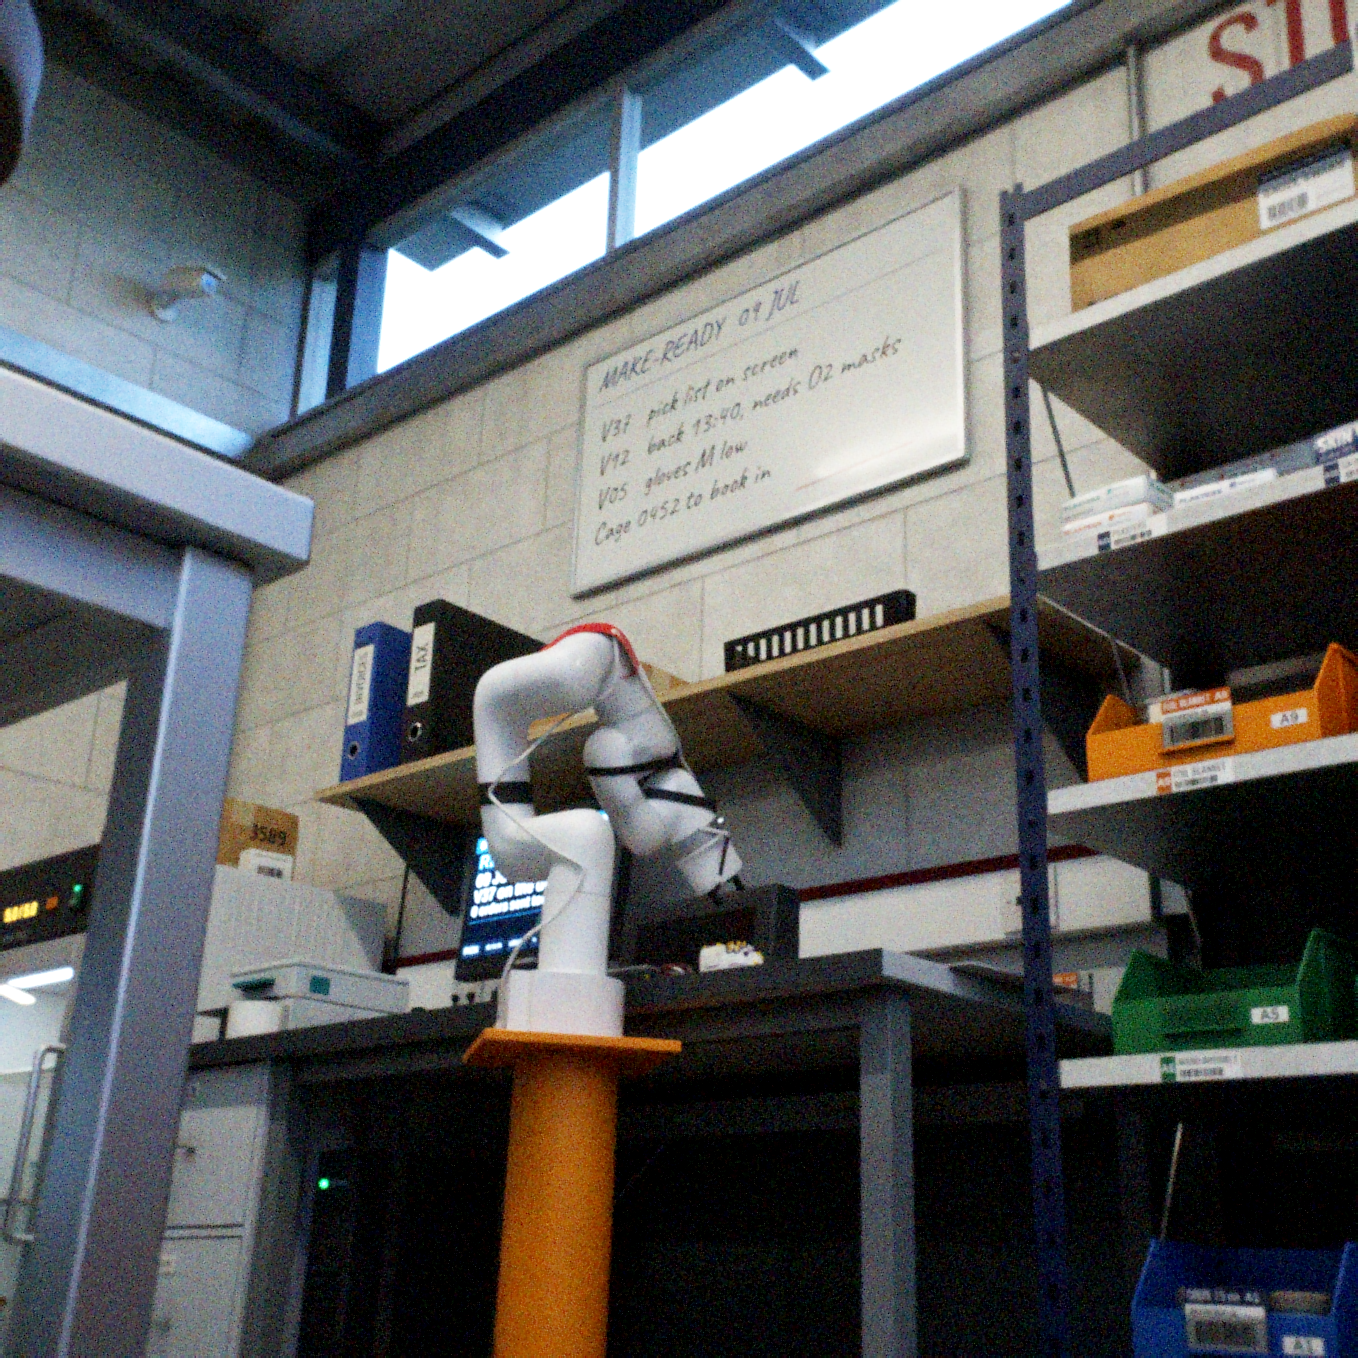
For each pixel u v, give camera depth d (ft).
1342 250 6.241
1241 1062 5.516
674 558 10.338
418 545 12.383
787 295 10.313
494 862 6.785
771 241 10.623
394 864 11.522
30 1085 9.257
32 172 13.110
